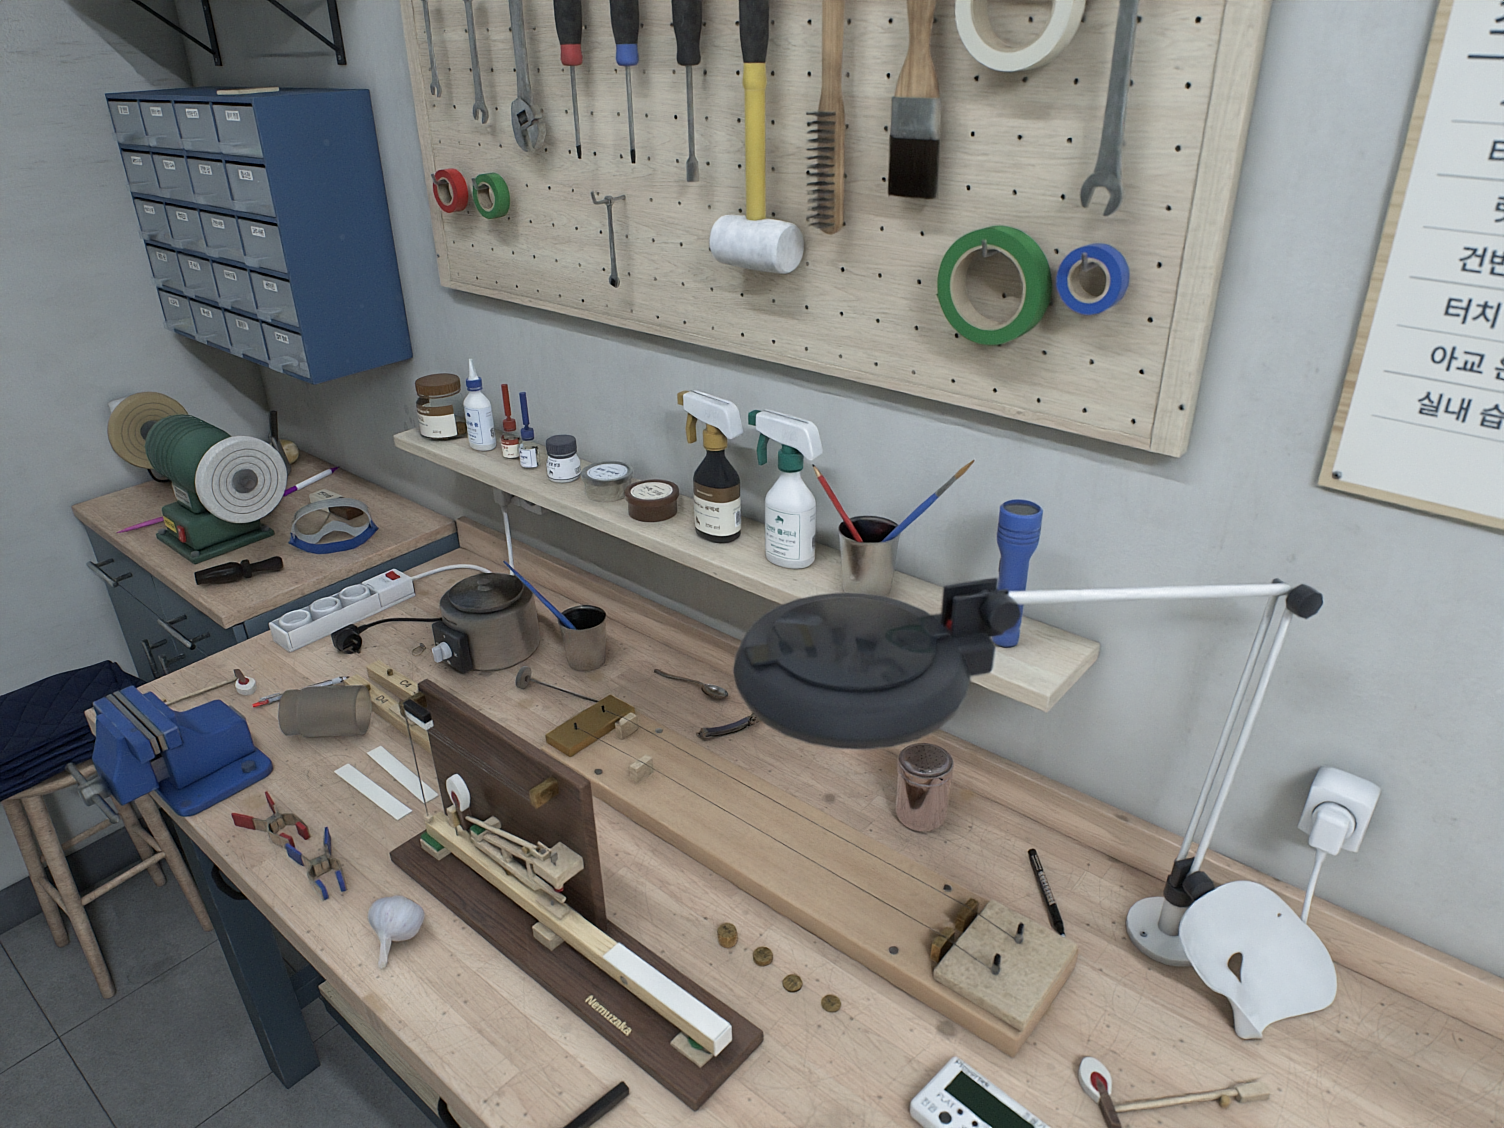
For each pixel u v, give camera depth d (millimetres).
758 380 1295
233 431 2264
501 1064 956
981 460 1123
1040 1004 969
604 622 1529
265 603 1680
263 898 1146
